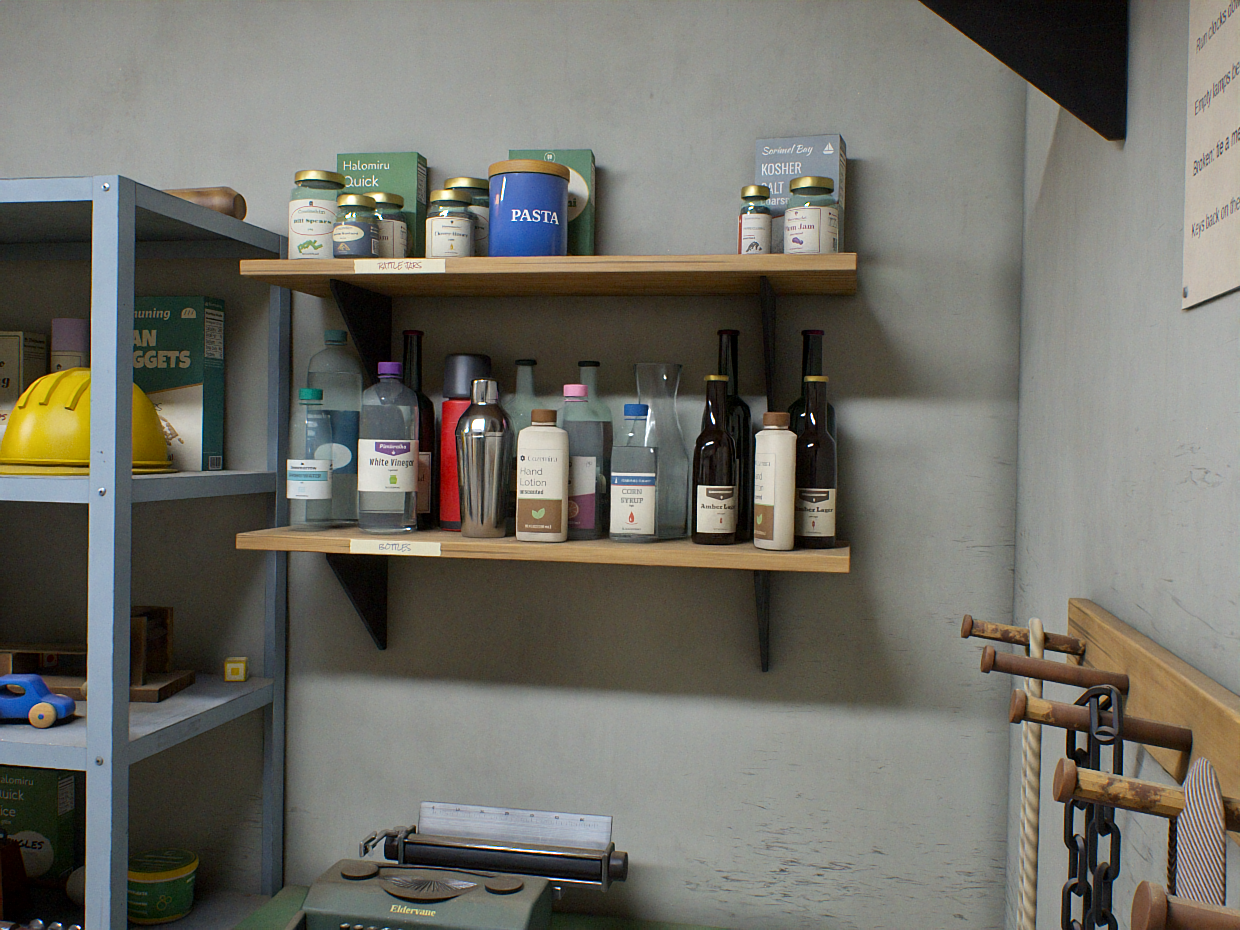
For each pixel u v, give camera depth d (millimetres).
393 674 1868
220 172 1913
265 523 1907
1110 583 1061
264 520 1907
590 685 1808
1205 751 700
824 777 1742
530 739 1827
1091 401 1165
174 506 1937
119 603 1450
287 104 1889
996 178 1684
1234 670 716
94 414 1439
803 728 1747
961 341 1696
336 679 1887
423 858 1694
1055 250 1395
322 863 1896
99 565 1440
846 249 1725
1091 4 1040
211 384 1835
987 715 1696
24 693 1575
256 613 1912
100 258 1434
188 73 1922
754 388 1753
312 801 1898
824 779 1742
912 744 1717
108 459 1436
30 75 1977
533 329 1817
